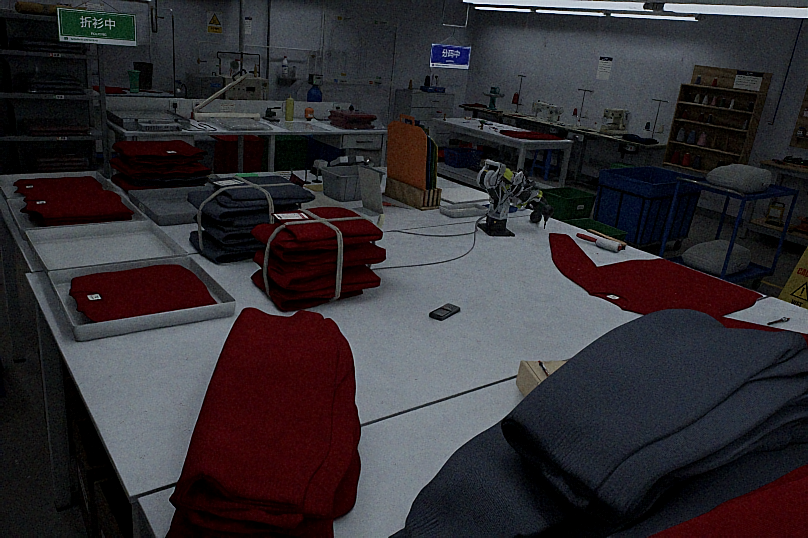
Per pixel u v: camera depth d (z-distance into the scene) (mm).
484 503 930
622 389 909
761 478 847
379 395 1599
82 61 5126
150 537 1264
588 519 894
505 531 898
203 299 1920
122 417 1409
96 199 2637
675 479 851
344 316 2013
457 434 1475
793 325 2319
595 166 9132
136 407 1450
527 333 2029
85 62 5141
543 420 902
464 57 3798
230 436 1144
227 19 8344
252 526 1049
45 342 2125
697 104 7641
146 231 2560
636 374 922
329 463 1166
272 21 8697
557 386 926
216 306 1887
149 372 1593
